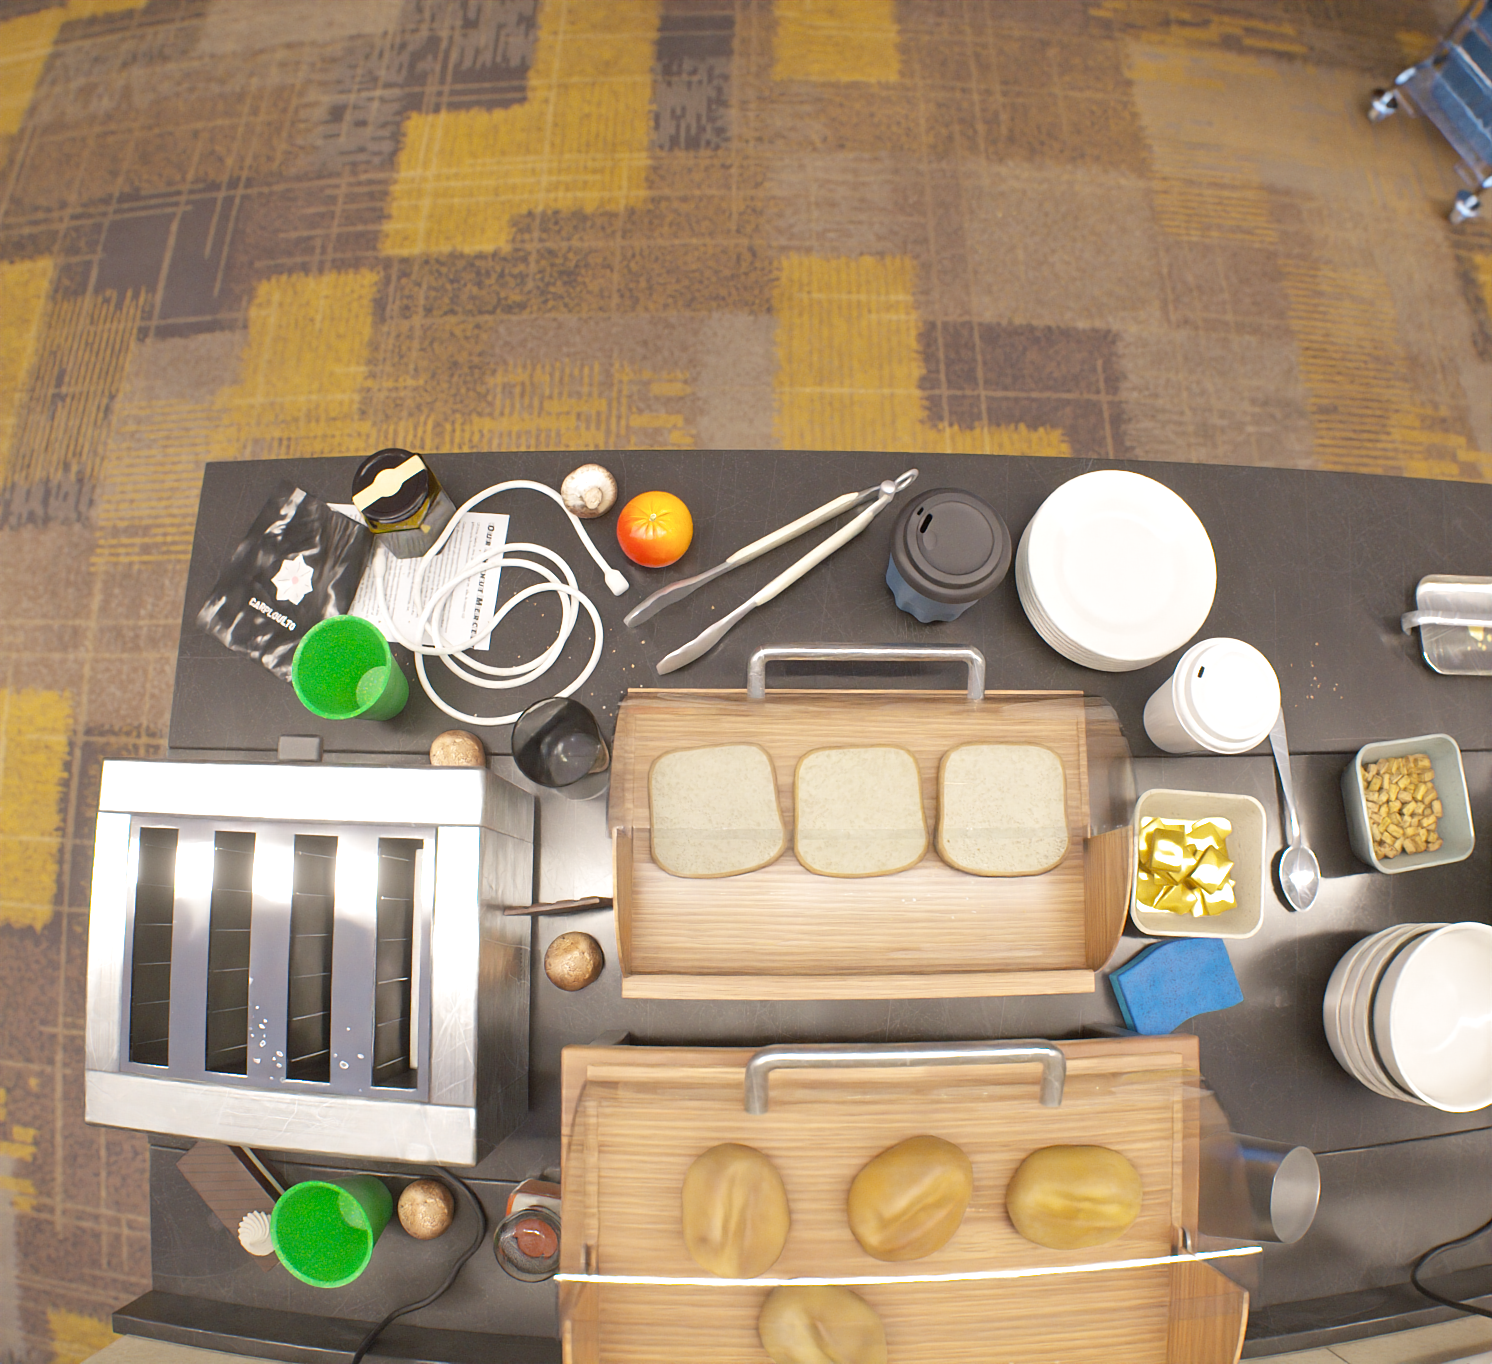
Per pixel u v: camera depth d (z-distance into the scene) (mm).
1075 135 2105
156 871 712
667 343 1978
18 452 1932
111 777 700
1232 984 831
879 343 1981
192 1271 793
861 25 2168
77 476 1919
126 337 1988
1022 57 2154
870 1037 849
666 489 952
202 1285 791
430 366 1967
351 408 1947
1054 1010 853
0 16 2230
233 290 2010
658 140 2088
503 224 2039
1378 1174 818
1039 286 2015
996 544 810
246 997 728
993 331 1990
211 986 675
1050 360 1978
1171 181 2083
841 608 928
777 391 1956
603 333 1982
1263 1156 733
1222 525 949
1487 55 1822
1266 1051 844
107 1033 660
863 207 2052
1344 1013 782
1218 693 786
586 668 909
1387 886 875
